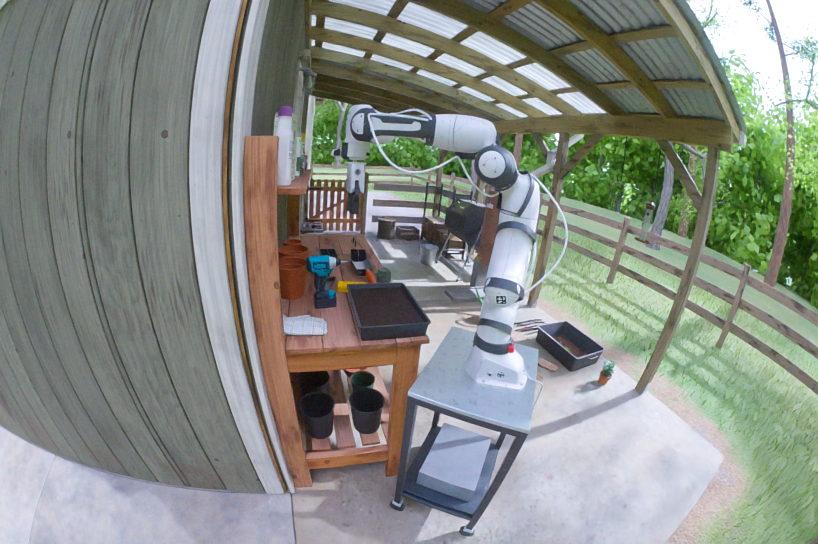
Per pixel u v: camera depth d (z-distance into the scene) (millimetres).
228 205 683
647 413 1703
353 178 940
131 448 774
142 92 471
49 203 419
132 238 591
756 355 2295
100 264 565
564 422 1712
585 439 1551
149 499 769
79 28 260
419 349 1051
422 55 2578
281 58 1119
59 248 478
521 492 1229
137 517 642
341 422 1312
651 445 1400
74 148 420
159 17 399
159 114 516
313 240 2008
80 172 455
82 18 248
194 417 835
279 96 1270
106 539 419
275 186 717
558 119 2785
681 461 1196
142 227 595
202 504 892
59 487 436
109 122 454
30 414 476
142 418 762
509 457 775
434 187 6033
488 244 3322
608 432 1583
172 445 840
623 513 984
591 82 1951
